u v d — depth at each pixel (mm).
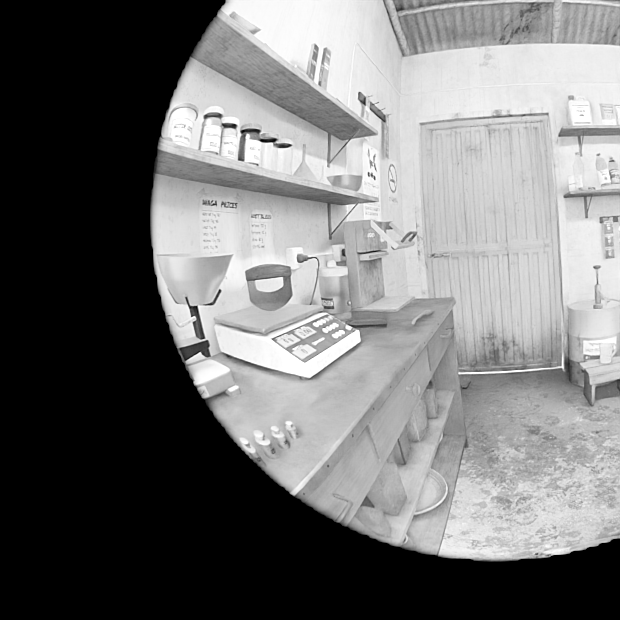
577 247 2675
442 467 1253
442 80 2757
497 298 2781
